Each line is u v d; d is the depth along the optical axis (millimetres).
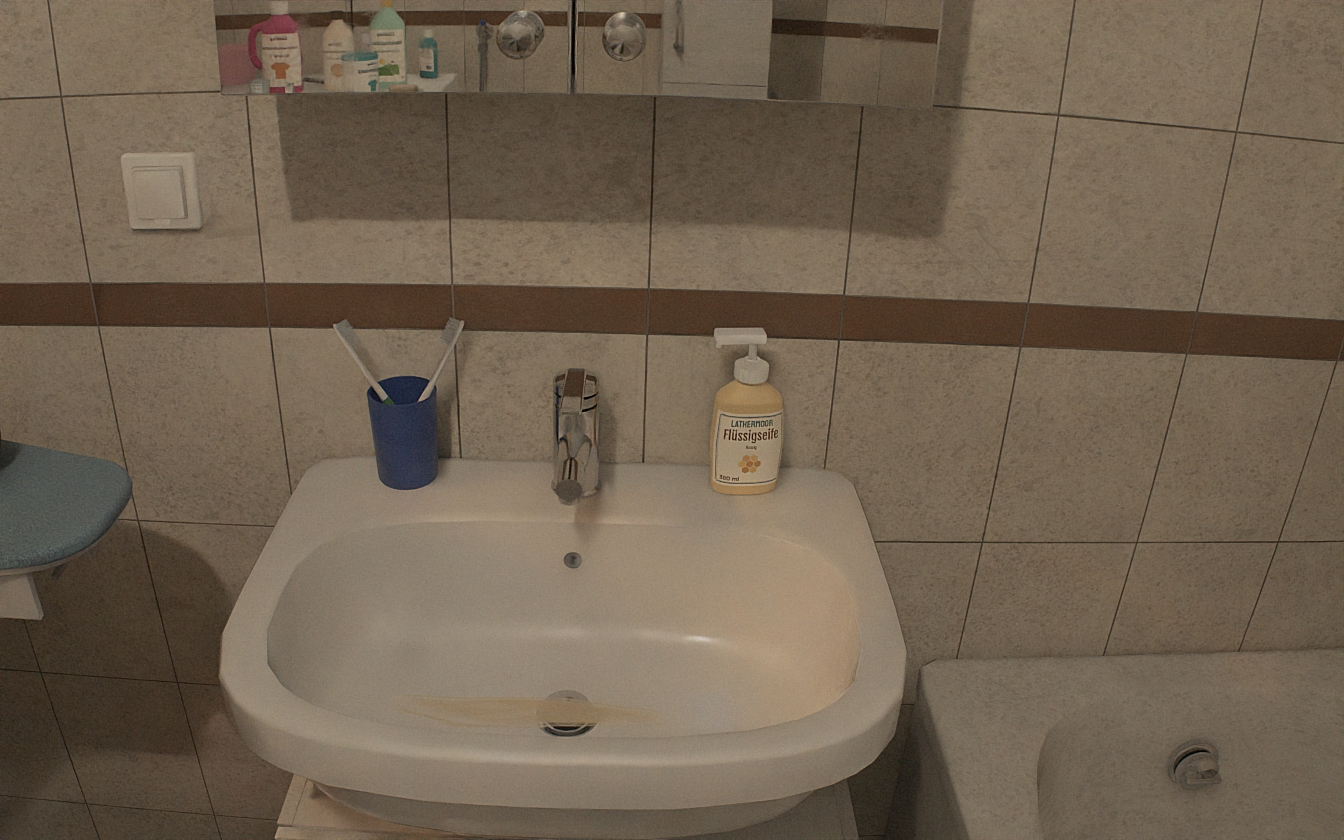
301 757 808
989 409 1175
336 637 1049
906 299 1115
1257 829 1334
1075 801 1298
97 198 1048
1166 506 1237
